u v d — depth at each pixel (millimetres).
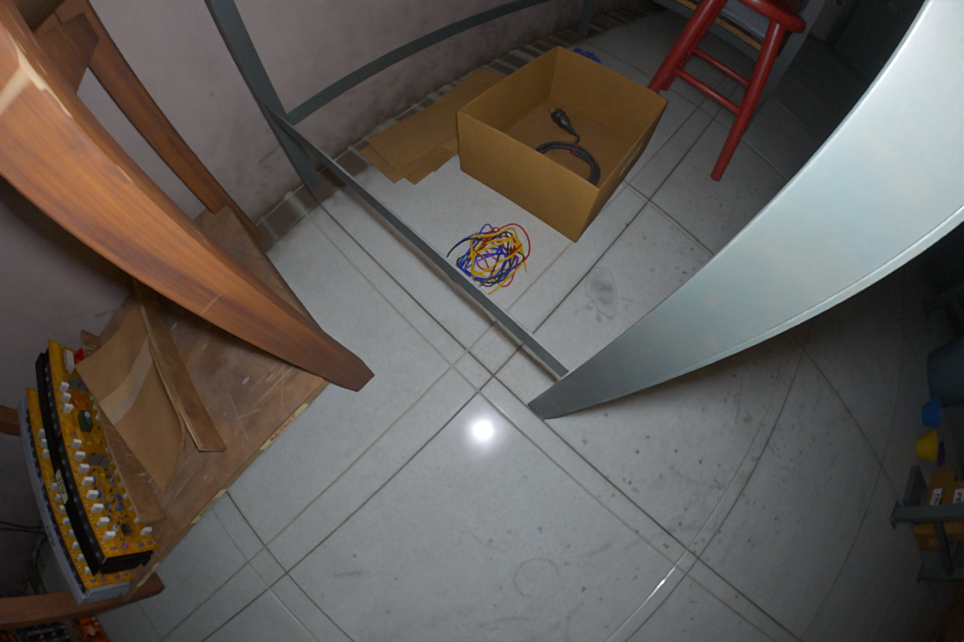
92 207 93
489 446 511
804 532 405
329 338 407
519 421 524
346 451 507
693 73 888
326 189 690
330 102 612
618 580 423
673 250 628
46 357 306
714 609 378
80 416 308
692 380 537
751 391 523
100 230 103
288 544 447
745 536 426
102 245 108
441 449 510
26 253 234
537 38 911
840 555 360
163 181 429
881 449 435
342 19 480
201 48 330
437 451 509
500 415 528
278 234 653
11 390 252
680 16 1105
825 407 497
